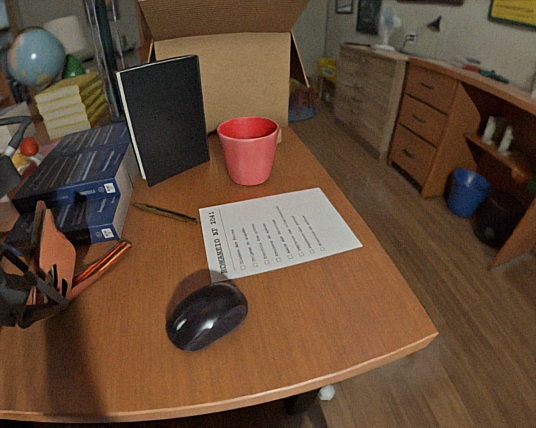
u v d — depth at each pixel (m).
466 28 1.453
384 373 0.894
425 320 0.268
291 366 0.239
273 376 0.232
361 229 0.387
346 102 2.444
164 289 0.307
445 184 1.741
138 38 3.030
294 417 0.791
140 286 0.309
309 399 0.643
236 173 0.455
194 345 0.239
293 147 0.591
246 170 0.443
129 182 0.454
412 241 1.439
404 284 0.309
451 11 1.518
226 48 0.527
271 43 0.541
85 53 2.920
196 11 0.397
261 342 0.259
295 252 0.353
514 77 1.225
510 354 0.862
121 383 0.217
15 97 3.172
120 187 0.402
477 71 1.448
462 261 1.305
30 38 0.808
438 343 0.963
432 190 1.744
